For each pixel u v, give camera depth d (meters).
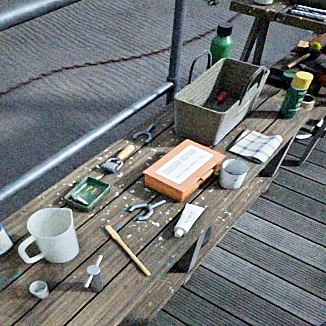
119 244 1.015
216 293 1.483
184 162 1.141
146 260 0.983
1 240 0.927
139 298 0.911
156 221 1.071
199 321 1.405
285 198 1.833
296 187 1.886
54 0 0.817
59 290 0.919
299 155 2.049
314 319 1.421
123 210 1.095
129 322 1.255
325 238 1.676
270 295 1.483
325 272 1.564
